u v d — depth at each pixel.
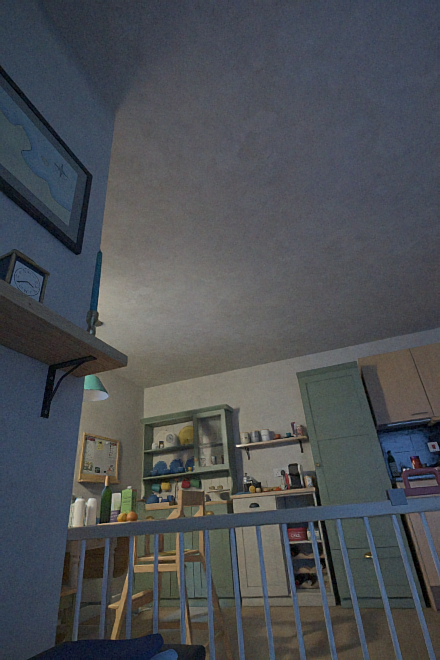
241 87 1.504
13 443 0.718
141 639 0.499
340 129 1.709
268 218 2.199
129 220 2.126
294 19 1.308
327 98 1.573
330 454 3.249
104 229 2.175
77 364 0.835
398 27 1.355
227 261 2.547
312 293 3.025
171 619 2.868
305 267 2.685
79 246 1.056
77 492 3.309
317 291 3.002
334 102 1.591
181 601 0.759
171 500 3.831
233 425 4.222
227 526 0.807
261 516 0.806
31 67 1.069
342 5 1.282
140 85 1.467
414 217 2.291
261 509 3.316
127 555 2.402
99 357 0.836
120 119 1.585
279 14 1.291
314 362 4.197
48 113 1.097
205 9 1.262
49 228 0.957
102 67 1.398
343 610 2.715
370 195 2.096
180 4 1.244
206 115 1.599
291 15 1.296
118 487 3.889
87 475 3.457
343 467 3.165
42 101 1.082
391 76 1.511
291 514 0.799
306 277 2.804
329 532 2.987
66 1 1.214
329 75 1.489
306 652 2.006
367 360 3.670
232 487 3.713
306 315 3.370
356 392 3.400
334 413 3.390
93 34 1.302
